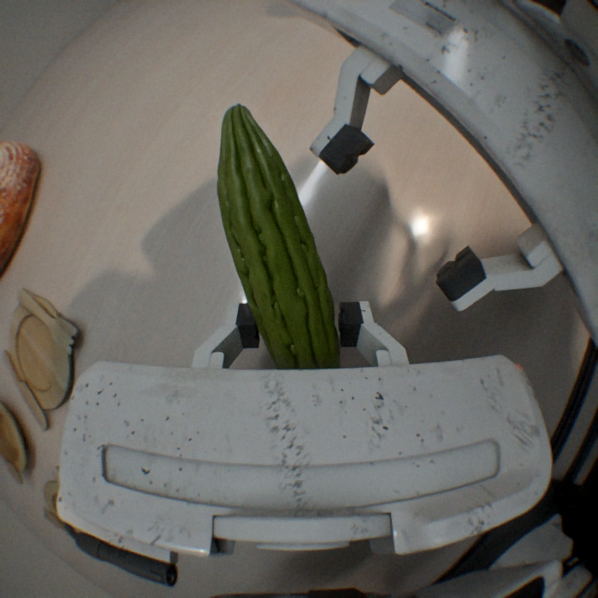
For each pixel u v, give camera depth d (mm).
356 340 149
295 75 269
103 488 71
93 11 259
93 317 256
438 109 91
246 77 269
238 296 257
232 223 113
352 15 64
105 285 258
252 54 272
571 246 64
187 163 264
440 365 110
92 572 233
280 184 108
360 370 111
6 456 216
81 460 77
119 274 258
